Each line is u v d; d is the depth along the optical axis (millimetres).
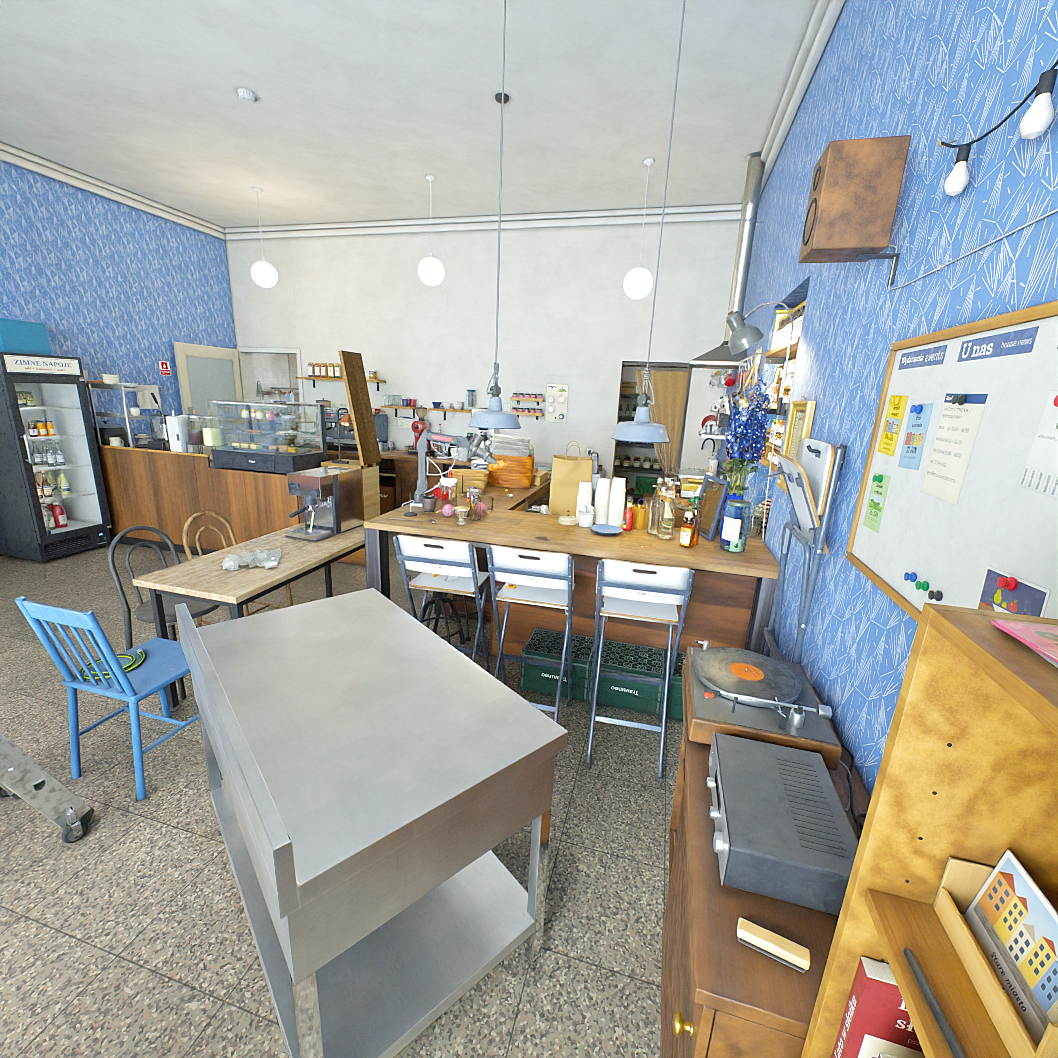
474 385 6122
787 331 2694
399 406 6235
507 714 1345
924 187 1270
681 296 5285
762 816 983
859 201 1319
